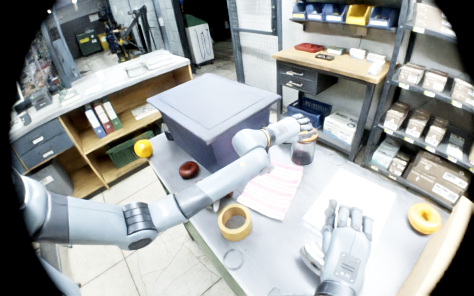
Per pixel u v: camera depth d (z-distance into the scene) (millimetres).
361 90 1993
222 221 624
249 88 847
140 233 411
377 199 650
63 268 1391
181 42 4158
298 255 549
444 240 336
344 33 1848
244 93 809
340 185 715
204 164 824
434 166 1364
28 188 263
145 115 2132
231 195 695
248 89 841
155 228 442
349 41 1850
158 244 1543
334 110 2356
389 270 480
